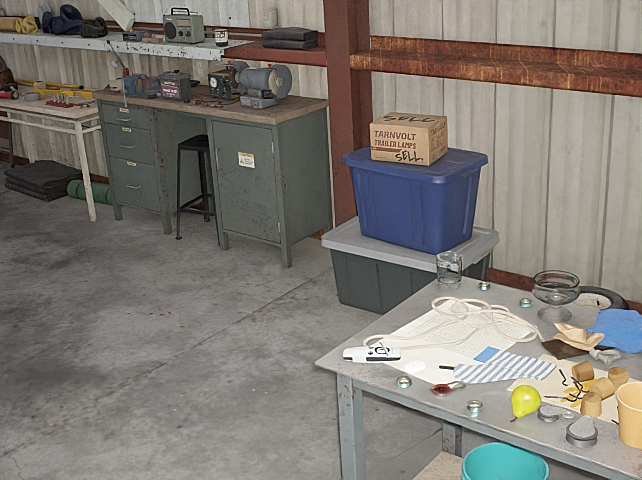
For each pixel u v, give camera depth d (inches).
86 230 223.73
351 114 181.75
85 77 250.26
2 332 171.35
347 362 88.27
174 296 182.85
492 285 103.31
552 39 157.59
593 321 93.33
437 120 156.00
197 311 175.51
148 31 225.36
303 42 185.05
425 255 158.74
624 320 91.06
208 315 173.52
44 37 233.94
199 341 163.41
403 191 156.63
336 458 126.90
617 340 88.42
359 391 90.15
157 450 131.18
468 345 90.06
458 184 155.40
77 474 126.47
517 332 92.05
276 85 184.15
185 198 219.62
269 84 183.01
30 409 143.92
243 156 190.15
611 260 163.59
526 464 98.20
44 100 234.62
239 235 200.02
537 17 156.70
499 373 84.16
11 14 265.11
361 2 179.41
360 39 182.76
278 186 186.30
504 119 168.08
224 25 207.99
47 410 143.37
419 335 92.07
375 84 185.13
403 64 169.21
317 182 195.72
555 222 168.56
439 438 130.05
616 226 160.65
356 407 90.31
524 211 172.18
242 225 198.07
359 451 92.63
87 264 202.11
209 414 139.78
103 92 214.99
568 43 154.80
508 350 88.61
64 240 217.82
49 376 153.98
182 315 174.17
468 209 160.30
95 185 243.62
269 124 181.96
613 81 143.57
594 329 89.62
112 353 160.81
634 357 85.72
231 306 176.80
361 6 179.75
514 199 172.72
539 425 75.91
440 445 128.38
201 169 217.70
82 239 217.74
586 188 161.93
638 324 90.55
